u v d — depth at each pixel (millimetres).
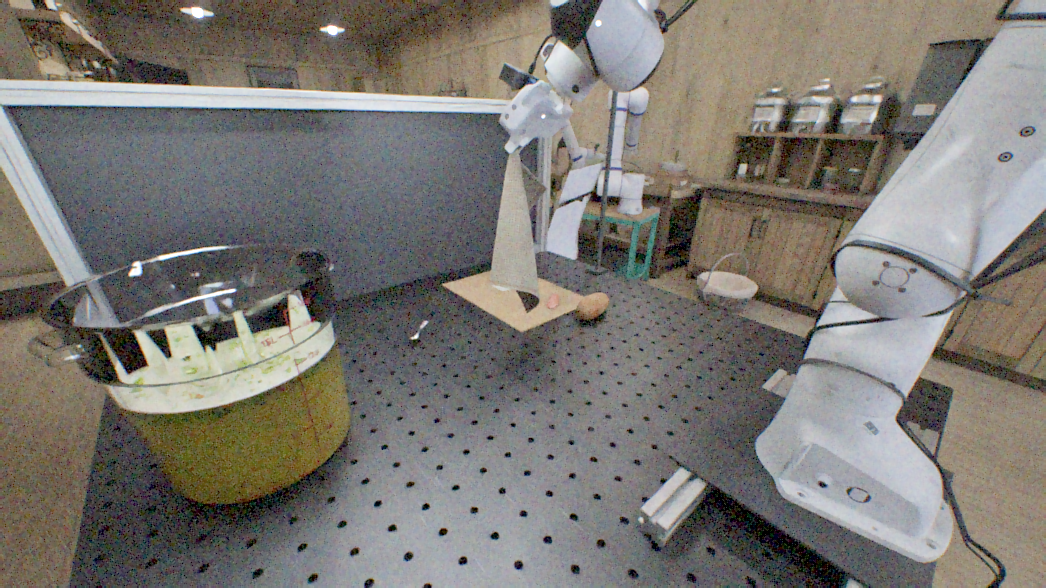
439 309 1140
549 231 1849
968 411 1858
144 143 806
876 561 443
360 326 1043
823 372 480
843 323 452
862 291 370
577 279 1364
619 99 2744
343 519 537
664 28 541
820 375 484
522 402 765
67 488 1435
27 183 704
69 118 729
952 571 1186
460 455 642
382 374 846
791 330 2586
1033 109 304
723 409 680
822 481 493
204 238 927
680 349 947
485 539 513
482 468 621
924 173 356
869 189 2581
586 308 1054
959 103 346
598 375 848
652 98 3755
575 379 834
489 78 5618
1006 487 1464
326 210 1081
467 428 699
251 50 7088
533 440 680
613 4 468
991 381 2079
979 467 1551
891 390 441
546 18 4502
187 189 876
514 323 1055
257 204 972
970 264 321
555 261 1538
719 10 3104
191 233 908
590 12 469
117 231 826
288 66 7501
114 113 764
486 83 5703
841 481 488
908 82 2399
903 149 2270
